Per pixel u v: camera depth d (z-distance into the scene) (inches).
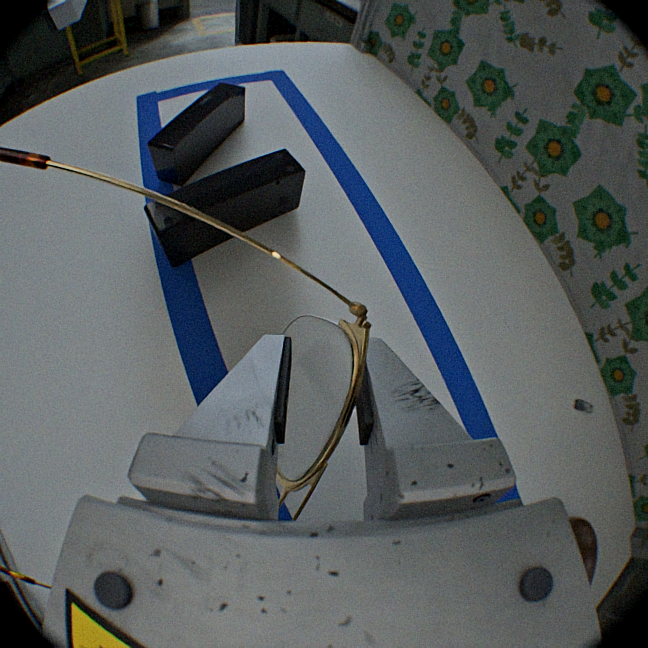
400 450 2.08
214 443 2.03
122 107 13.69
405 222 14.03
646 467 10.74
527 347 13.16
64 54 56.15
